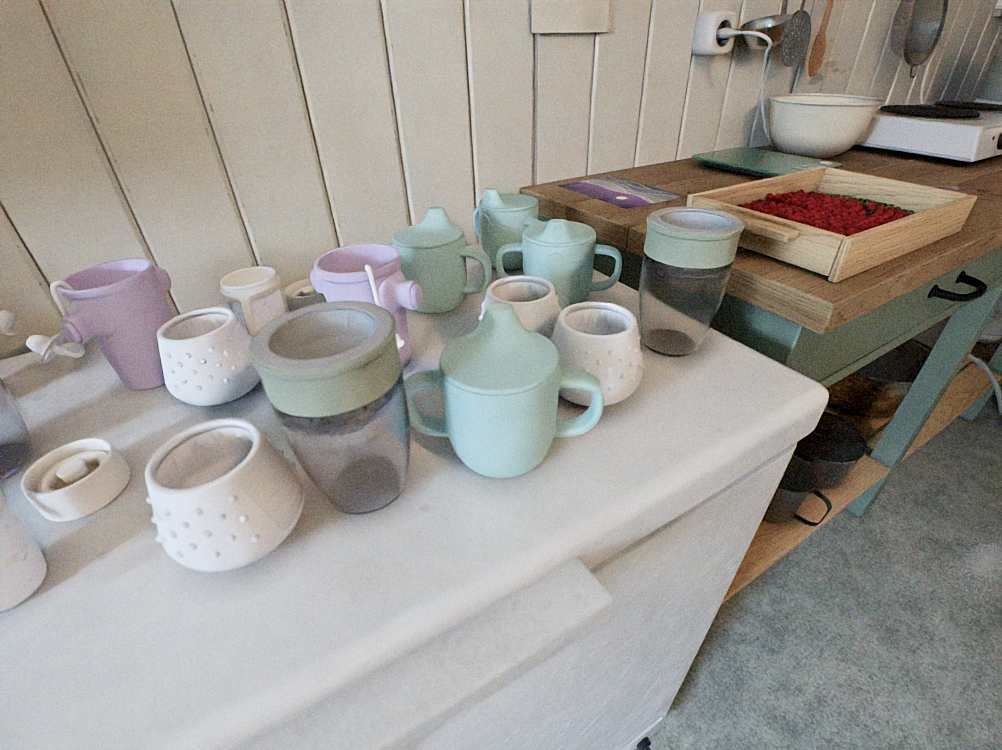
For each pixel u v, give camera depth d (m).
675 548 0.397
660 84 0.854
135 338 0.407
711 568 0.486
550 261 0.483
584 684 0.463
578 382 0.306
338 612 0.254
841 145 0.898
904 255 0.510
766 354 0.520
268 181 0.618
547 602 0.274
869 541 1.214
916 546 1.194
